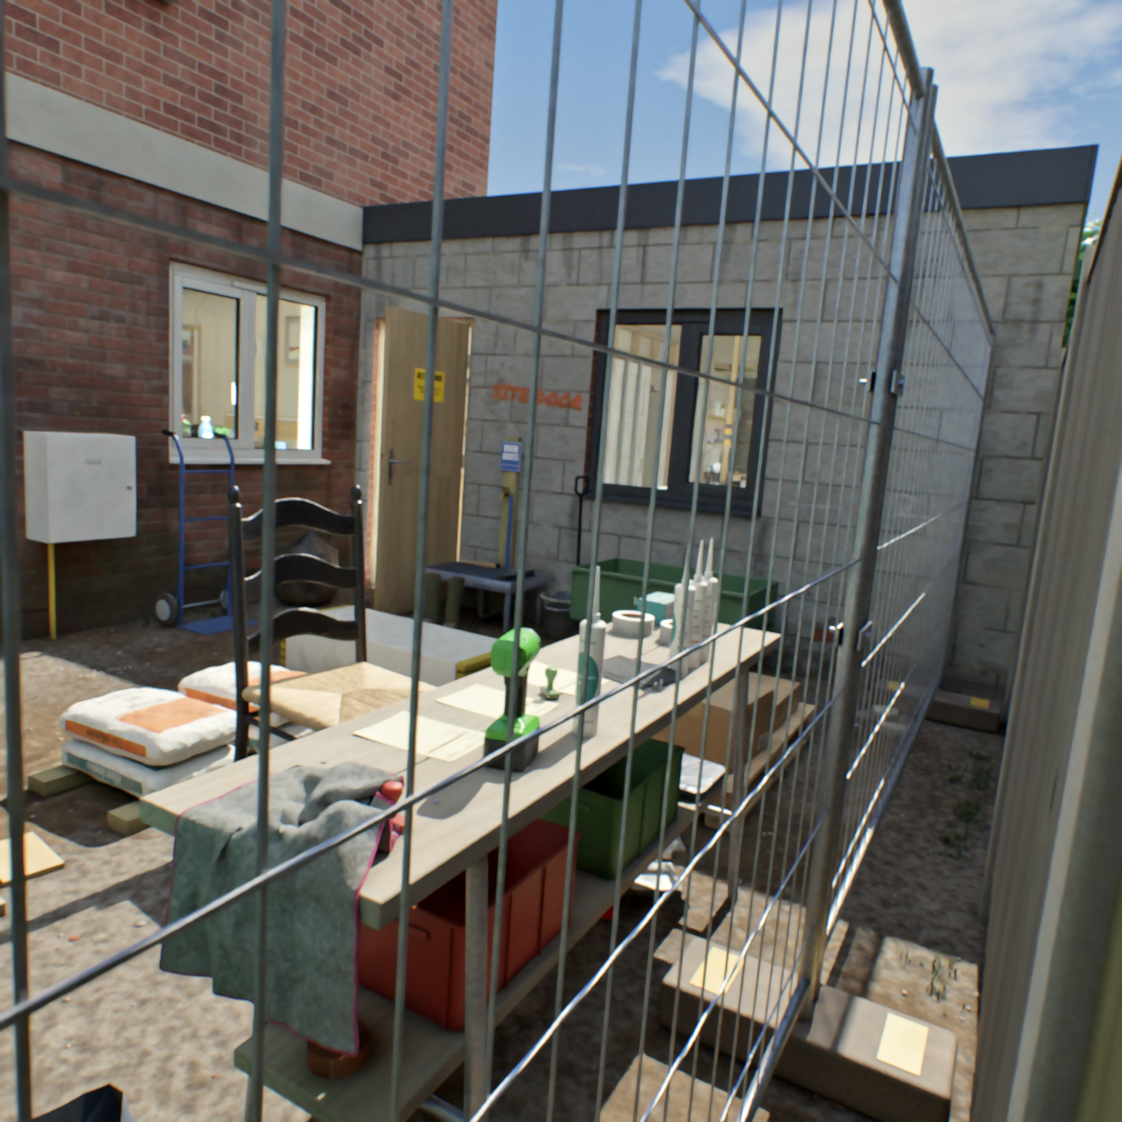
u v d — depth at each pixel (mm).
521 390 5641
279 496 5839
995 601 4354
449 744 1474
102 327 4586
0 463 250
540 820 1766
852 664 1648
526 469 510
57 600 4576
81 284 4456
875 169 4413
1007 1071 878
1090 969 395
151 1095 1594
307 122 5601
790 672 4922
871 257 1325
